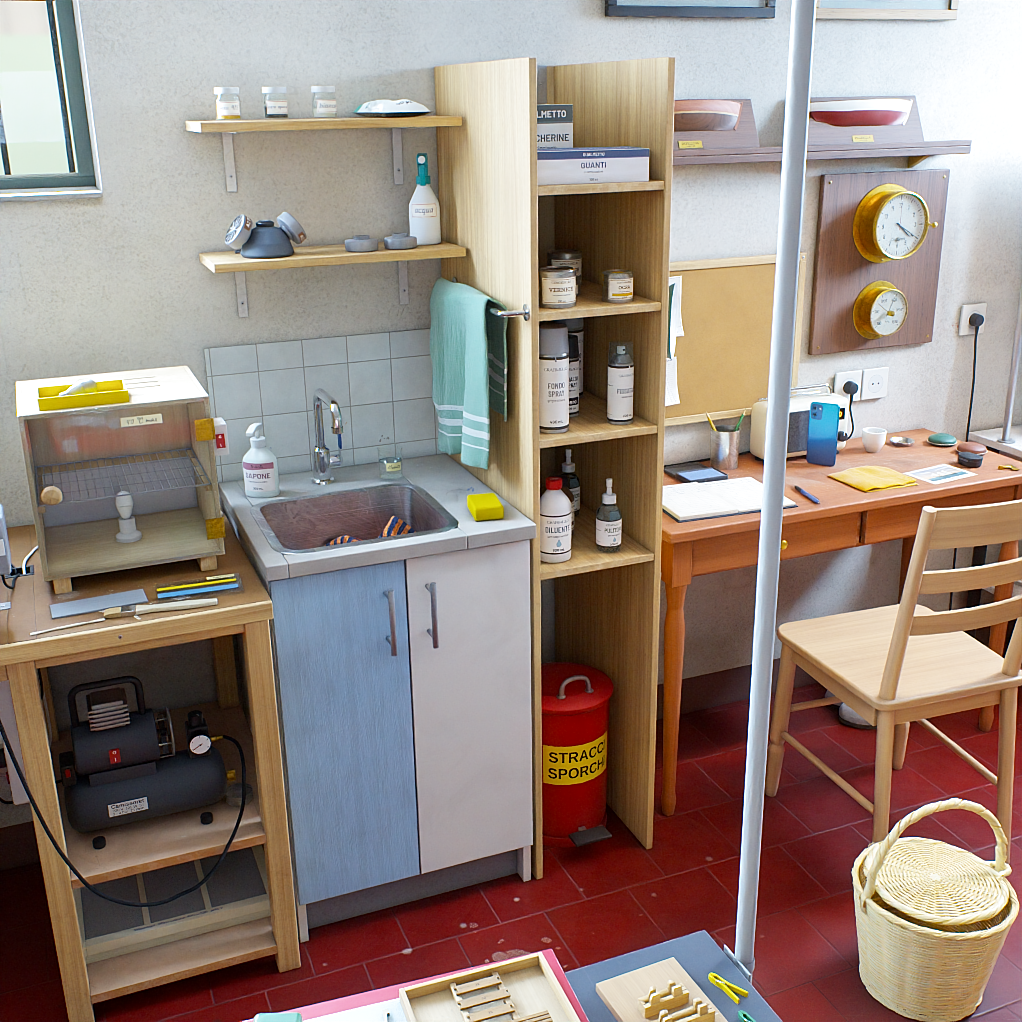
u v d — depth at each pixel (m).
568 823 2.706
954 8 2.916
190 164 2.372
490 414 2.469
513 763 2.475
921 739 3.153
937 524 2.244
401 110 2.304
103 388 2.124
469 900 2.550
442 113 2.484
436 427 2.741
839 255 3.010
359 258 2.359
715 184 2.837
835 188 2.944
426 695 2.343
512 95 2.129
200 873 2.472
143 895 2.406
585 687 2.661
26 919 2.515
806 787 2.944
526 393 2.266
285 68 2.385
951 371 3.298
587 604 2.829
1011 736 2.551
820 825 2.791
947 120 3.036
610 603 2.706
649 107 2.227
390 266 2.594
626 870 2.640
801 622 2.786
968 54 2.999
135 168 2.335
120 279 2.388
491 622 2.348
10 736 2.113
